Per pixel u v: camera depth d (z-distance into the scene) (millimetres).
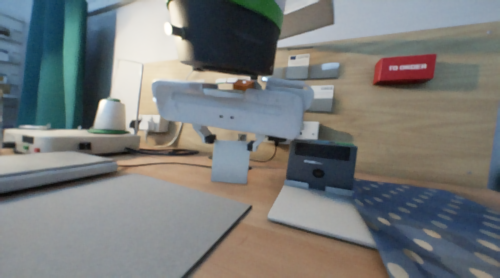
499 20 303
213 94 143
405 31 352
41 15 677
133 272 79
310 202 164
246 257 95
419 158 308
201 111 172
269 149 411
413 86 313
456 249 114
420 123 308
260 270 87
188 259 89
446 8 329
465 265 99
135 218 124
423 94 308
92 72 762
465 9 319
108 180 197
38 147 265
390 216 155
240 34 104
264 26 110
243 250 101
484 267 99
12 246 90
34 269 77
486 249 116
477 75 283
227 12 95
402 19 354
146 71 575
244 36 106
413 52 314
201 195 172
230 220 129
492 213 176
